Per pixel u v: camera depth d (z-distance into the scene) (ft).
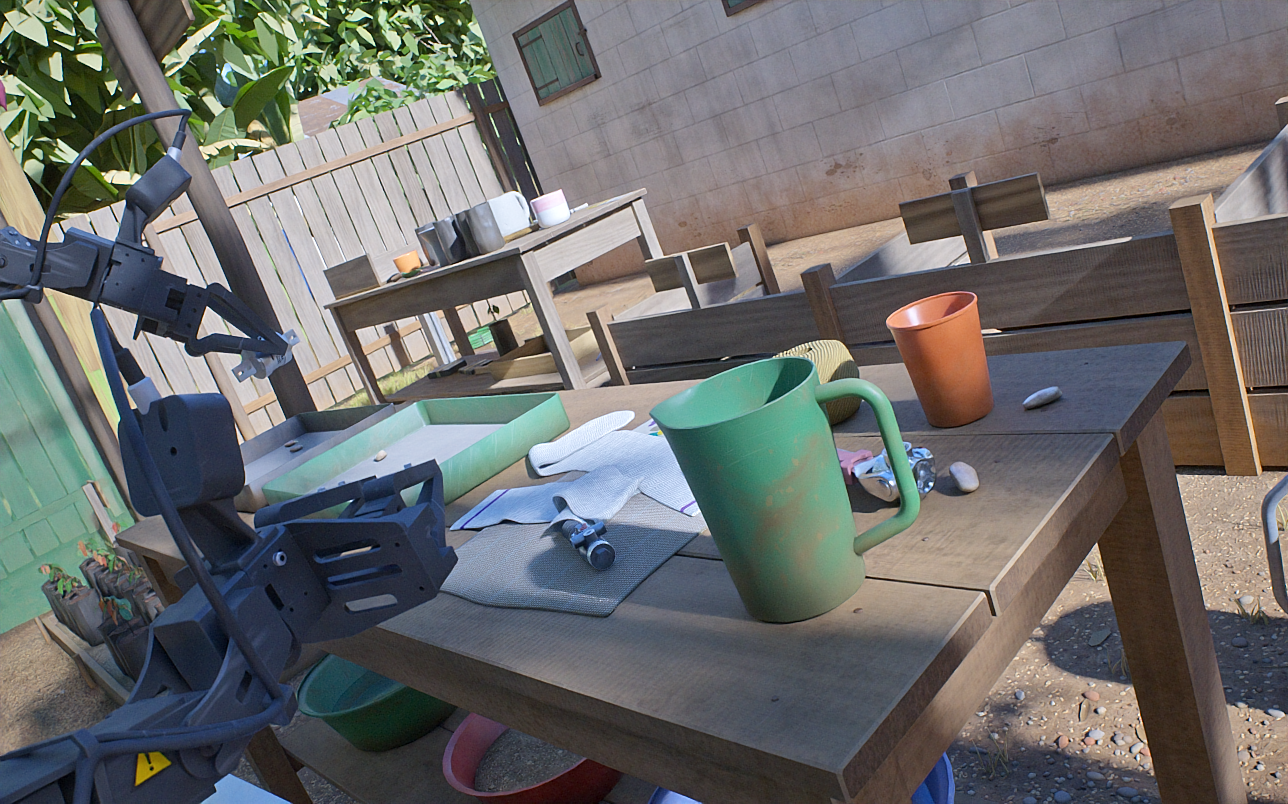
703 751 1.869
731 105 20.450
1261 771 4.014
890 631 1.901
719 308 8.981
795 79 19.053
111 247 2.363
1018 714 4.932
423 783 5.222
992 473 2.349
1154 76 14.447
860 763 1.625
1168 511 2.718
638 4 21.019
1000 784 4.538
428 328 21.943
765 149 20.327
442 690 3.089
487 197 25.746
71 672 11.623
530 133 25.474
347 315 16.427
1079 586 5.737
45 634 13.167
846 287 7.846
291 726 8.002
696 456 1.977
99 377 17.255
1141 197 13.427
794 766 1.670
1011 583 1.955
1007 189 6.593
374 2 75.309
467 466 3.862
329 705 6.041
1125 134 15.117
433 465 1.767
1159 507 2.677
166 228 20.405
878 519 2.356
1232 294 5.766
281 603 1.416
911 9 16.736
